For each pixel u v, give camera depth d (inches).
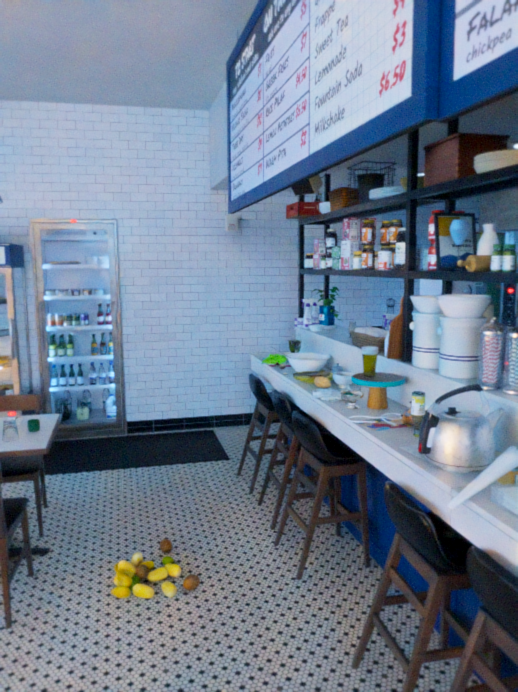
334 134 77.74
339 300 230.82
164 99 192.91
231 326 221.70
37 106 193.67
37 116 194.15
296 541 132.15
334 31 75.96
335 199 148.22
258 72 116.61
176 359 218.46
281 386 147.90
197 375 221.38
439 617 97.44
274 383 154.69
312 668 89.89
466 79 49.81
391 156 148.81
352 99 71.31
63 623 101.62
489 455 77.17
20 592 111.41
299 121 92.18
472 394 91.27
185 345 218.49
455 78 52.16
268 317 224.74
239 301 220.97
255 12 115.10
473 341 96.12
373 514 123.07
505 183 94.70
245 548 129.02
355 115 70.66
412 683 74.65
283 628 100.12
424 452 79.77
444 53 52.91
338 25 74.52
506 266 85.08
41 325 201.83
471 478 74.65
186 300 216.08
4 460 136.33
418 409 91.68
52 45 143.82
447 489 72.23
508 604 56.78
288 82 96.99
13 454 108.53
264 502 154.23
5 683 86.50
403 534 78.13
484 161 86.18
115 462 185.78
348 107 72.66
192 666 90.53
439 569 74.83
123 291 209.93
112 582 115.13
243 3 121.89
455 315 96.72
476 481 68.80
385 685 85.94
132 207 206.23
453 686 67.76
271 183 108.89
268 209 218.29
